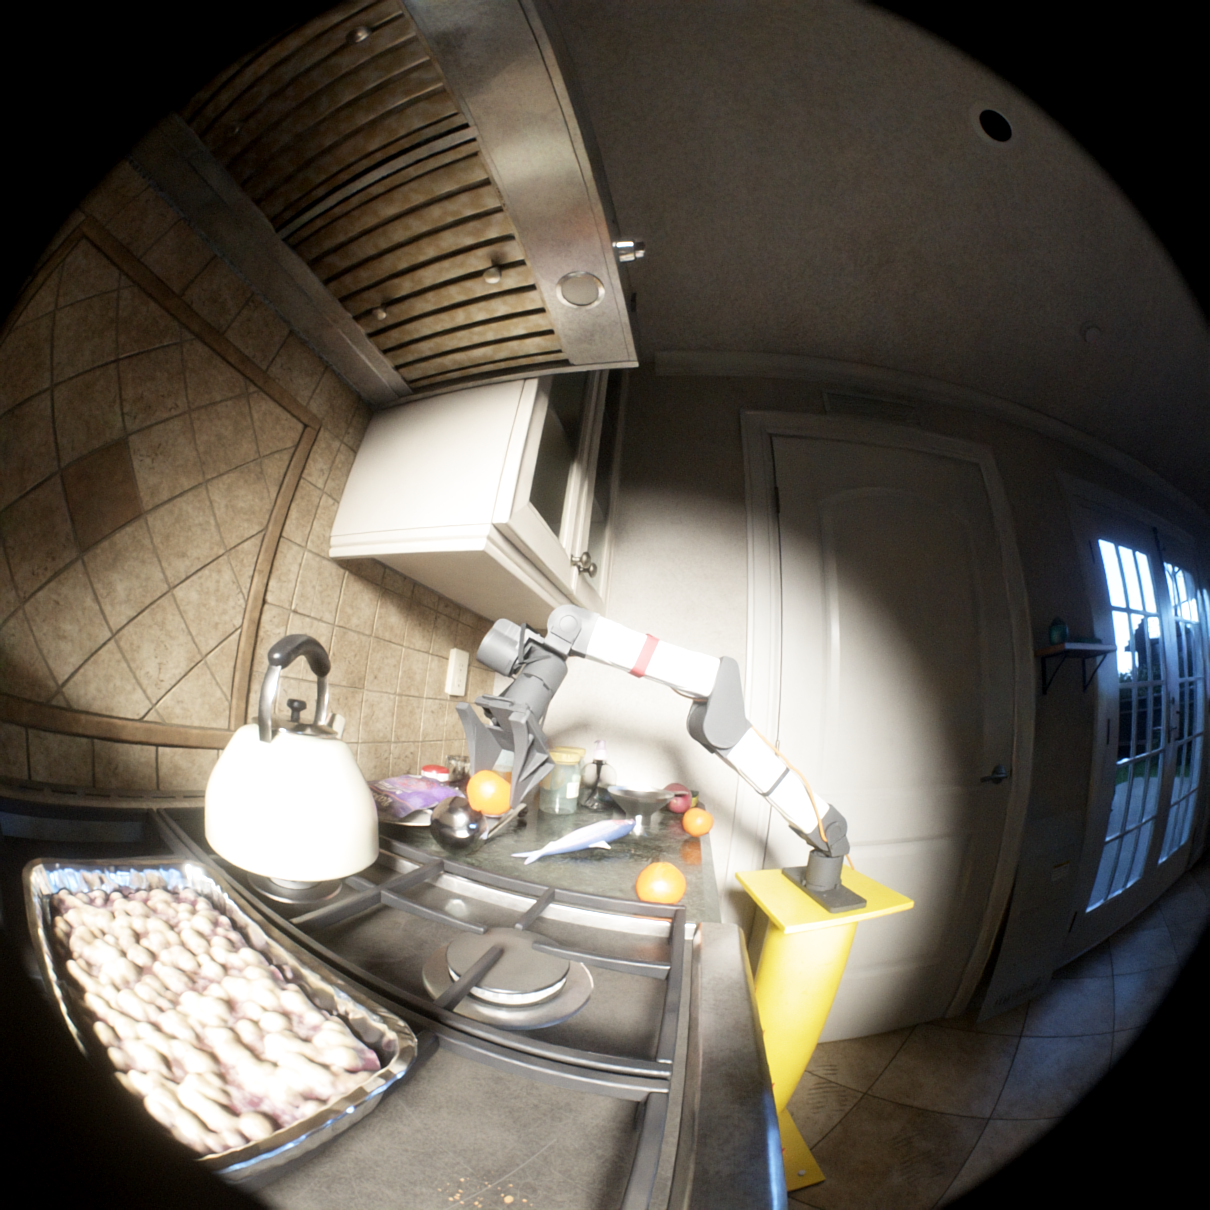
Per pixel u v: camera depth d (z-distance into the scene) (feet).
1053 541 3.099
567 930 1.143
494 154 0.716
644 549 4.102
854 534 3.706
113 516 0.722
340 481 1.985
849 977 2.686
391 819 1.690
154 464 0.868
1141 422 1.859
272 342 1.278
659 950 1.043
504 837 1.998
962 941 2.424
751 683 3.546
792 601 3.696
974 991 2.074
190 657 1.150
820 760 3.340
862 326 3.366
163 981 0.168
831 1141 1.012
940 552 3.463
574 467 2.746
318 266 1.068
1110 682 2.515
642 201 2.460
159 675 0.988
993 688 3.036
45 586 0.434
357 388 1.910
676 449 4.291
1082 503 3.022
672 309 3.785
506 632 1.877
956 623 3.283
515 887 1.218
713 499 4.079
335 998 0.343
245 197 0.533
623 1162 0.246
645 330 4.150
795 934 1.588
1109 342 1.379
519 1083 0.438
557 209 0.971
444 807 1.600
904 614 3.435
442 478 1.864
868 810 3.115
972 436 3.606
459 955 0.793
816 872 1.759
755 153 1.736
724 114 1.398
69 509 0.506
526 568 2.185
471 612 3.606
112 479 0.683
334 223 0.874
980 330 2.642
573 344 1.675
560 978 0.772
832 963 1.461
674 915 1.105
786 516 3.883
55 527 0.451
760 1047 0.516
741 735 1.783
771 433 4.107
